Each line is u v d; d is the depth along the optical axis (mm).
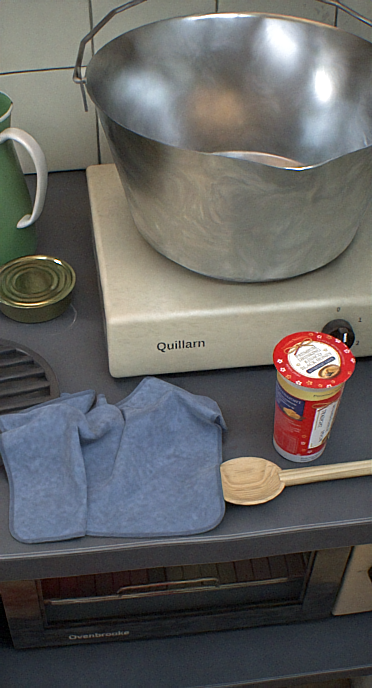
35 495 809
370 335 872
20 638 1111
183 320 854
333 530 773
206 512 778
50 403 864
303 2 1016
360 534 781
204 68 960
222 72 964
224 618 1106
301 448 803
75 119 1127
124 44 900
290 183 723
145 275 894
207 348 873
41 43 1046
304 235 799
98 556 776
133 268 903
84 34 1040
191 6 1019
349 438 834
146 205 841
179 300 864
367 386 879
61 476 812
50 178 1177
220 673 1110
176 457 831
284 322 860
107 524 785
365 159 740
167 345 869
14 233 1013
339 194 766
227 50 950
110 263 911
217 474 790
